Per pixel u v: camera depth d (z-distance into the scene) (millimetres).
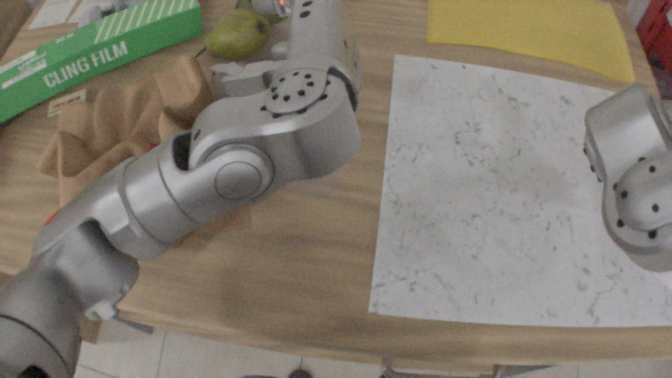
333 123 244
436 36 521
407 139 457
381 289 390
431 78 493
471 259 399
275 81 264
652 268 187
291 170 259
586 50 515
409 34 526
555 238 404
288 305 386
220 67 346
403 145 454
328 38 288
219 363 1157
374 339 371
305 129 238
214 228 417
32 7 751
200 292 393
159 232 261
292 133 239
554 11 549
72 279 249
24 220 428
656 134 180
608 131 201
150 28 482
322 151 249
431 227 414
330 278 397
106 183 256
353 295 389
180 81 439
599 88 489
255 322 380
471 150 450
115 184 251
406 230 413
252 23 456
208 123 251
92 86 511
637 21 602
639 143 188
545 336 363
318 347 383
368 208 426
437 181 435
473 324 373
